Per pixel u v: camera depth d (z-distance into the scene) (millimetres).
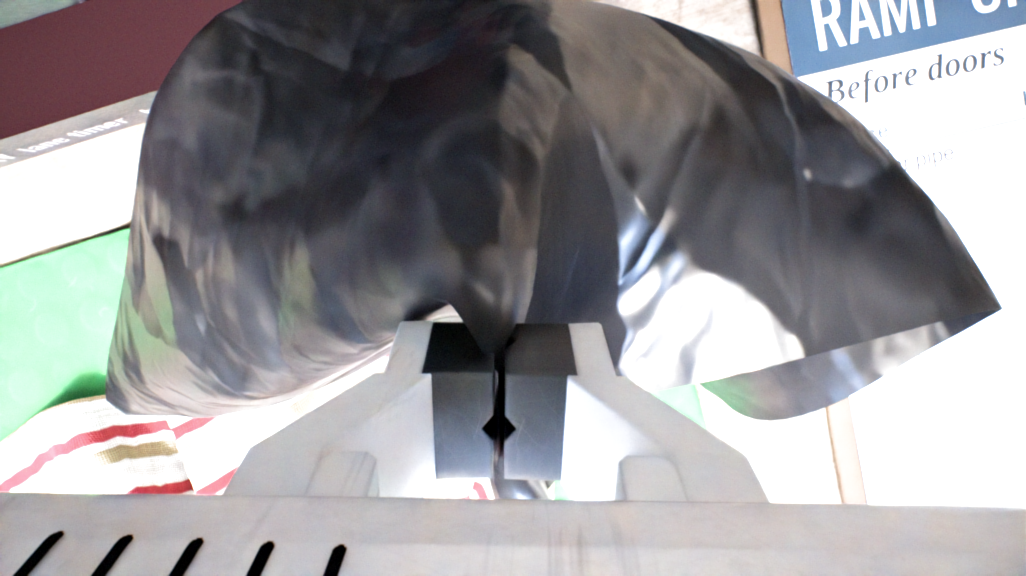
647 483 62
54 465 277
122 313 171
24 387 275
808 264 129
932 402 276
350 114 126
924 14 258
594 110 115
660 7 262
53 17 154
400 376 81
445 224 91
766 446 283
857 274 129
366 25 140
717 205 126
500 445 92
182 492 279
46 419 261
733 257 128
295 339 115
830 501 286
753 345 130
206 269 132
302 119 132
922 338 146
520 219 96
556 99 109
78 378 275
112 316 272
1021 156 265
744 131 128
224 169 137
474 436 86
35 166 269
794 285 129
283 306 114
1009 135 264
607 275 122
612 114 117
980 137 264
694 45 134
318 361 116
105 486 256
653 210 123
